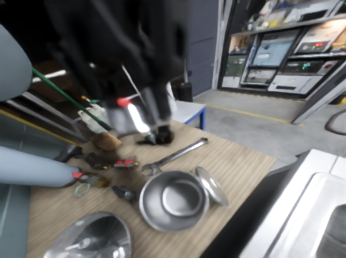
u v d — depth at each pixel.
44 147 0.537
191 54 1.560
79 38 0.074
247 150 0.274
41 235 0.219
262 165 0.240
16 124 0.540
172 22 0.050
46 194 0.287
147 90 0.077
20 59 0.265
